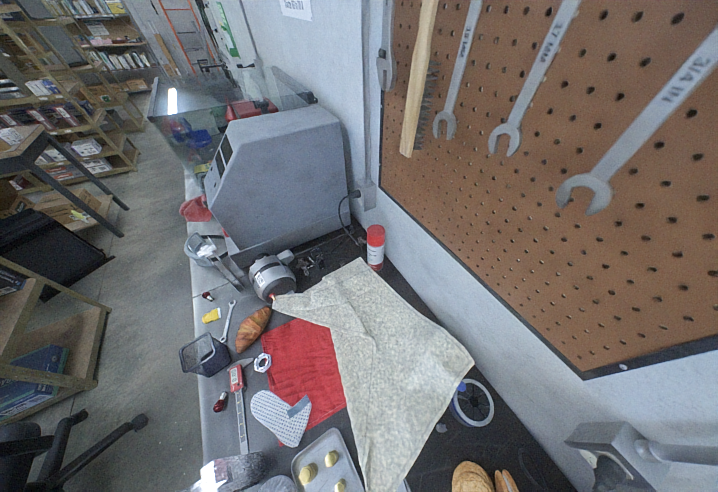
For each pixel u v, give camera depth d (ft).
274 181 2.284
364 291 2.612
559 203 0.783
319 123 2.186
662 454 0.945
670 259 0.710
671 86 0.509
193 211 3.482
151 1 15.487
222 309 2.494
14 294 4.099
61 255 5.757
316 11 2.119
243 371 2.087
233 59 9.308
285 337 2.288
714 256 0.633
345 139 2.703
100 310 5.310
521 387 1.698
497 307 1.582
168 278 6.206
